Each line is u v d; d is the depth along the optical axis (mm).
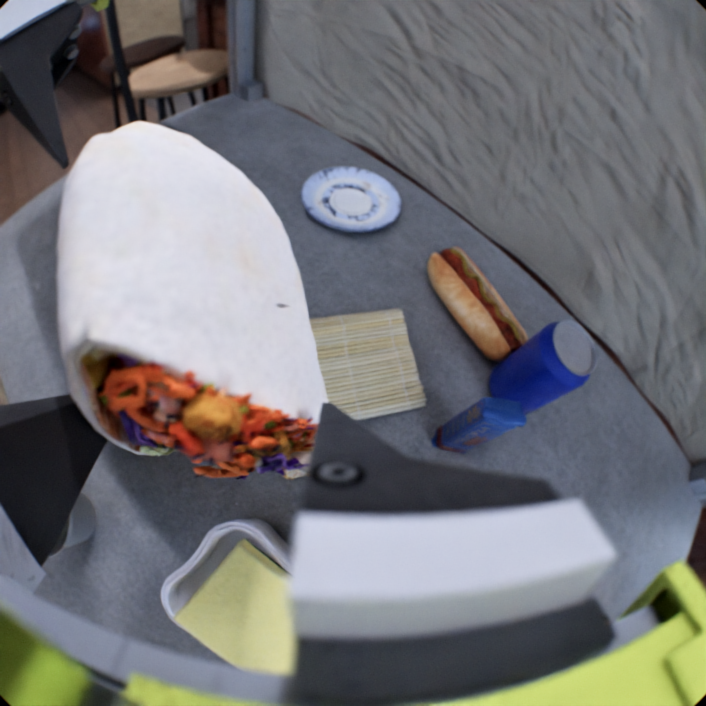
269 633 153
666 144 212
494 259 464
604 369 418
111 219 52
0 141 1532
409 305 406
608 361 425
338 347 362
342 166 502
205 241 71
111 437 78
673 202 242
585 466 352
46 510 54
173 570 251
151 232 59
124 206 55
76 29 59
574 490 338
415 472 51
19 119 68
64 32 53
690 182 212
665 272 299
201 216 71
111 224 52
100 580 228
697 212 222
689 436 369
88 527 229
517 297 441
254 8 421
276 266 101
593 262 379
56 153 75
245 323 79
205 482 293
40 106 62
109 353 58
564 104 269
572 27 193
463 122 381
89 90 1879
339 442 64
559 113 281
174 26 1625
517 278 457
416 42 333
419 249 447
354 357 359
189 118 529
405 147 481
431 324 400
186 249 66
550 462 349
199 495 287
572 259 405
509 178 392
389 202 462
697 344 301
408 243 449
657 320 346
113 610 217
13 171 1373
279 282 100
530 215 410
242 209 87
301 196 435
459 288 373
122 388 63
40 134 69
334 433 70
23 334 312
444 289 384
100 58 1567
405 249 443
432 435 345
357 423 78
